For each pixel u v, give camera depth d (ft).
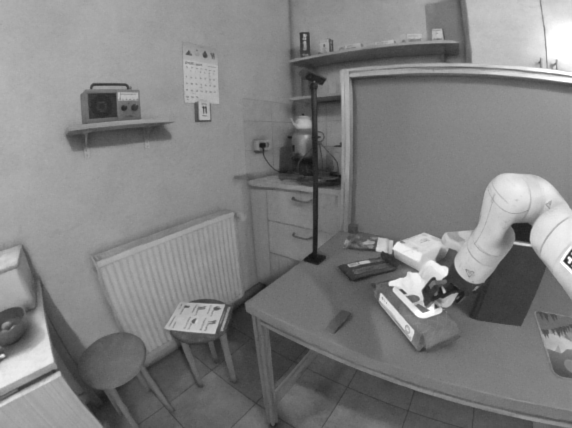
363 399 3.203
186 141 4.022
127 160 3.231
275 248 5.551
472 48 2.813
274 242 5.520
